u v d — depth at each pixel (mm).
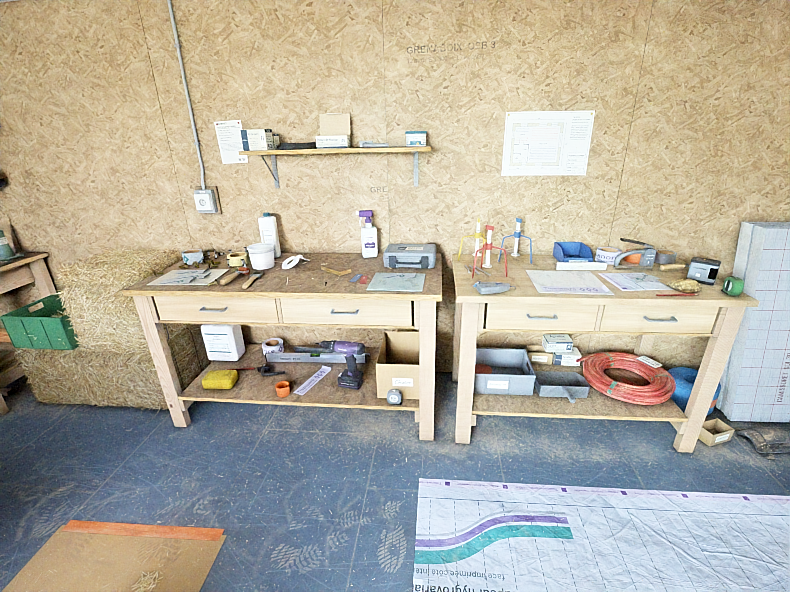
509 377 1905
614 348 2317
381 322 1699
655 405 1841
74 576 1339
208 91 1948
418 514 1559
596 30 1703
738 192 1912
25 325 2063
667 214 1986
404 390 1914
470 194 2037
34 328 2065
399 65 1829
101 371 2129
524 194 2013
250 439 1970
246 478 1741
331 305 1688
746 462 1752
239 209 2182
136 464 1823
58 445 1942
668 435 1929
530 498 1615
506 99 1846
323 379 2104
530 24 1717
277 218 2183
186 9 1810
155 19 1837
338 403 1911
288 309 1715
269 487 1694
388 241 2179
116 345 2049
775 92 1728
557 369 2145
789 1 1592
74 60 1941
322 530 1502
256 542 1459
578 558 1376
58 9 1853
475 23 1735
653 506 1561
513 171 1972
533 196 2013
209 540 1465
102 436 2001
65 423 2097
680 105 1787
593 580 1305
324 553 1417
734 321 1542
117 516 1565
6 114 2080
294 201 2136
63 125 2078
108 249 2252
